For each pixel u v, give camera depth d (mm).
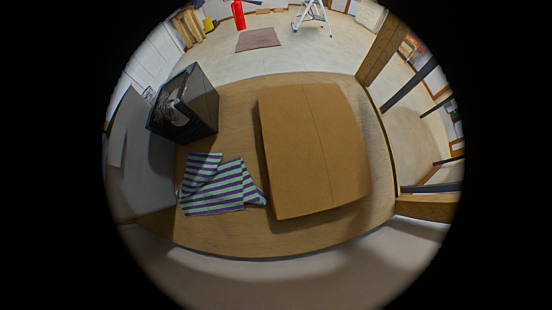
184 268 177
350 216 309
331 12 1487
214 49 836
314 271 225
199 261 251
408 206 234
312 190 289
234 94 400
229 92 404
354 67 728
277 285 184
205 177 317
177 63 862
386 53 201
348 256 246
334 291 126
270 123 326
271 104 339
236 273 230
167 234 283
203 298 86
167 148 311
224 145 359
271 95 346
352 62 745
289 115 330
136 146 155
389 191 319
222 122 376
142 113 167
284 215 278
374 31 1108
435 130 627
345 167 299
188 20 430
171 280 90
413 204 211
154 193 213
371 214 306
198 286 123
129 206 96
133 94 107
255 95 396
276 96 345
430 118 662
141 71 327
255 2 527
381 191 321
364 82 397
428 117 661
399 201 285
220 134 367
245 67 714
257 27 944
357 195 283
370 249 231
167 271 117
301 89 350
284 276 222
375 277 112
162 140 282
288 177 297
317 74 419
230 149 356
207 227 304
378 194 319
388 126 610
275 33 848
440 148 575
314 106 336
